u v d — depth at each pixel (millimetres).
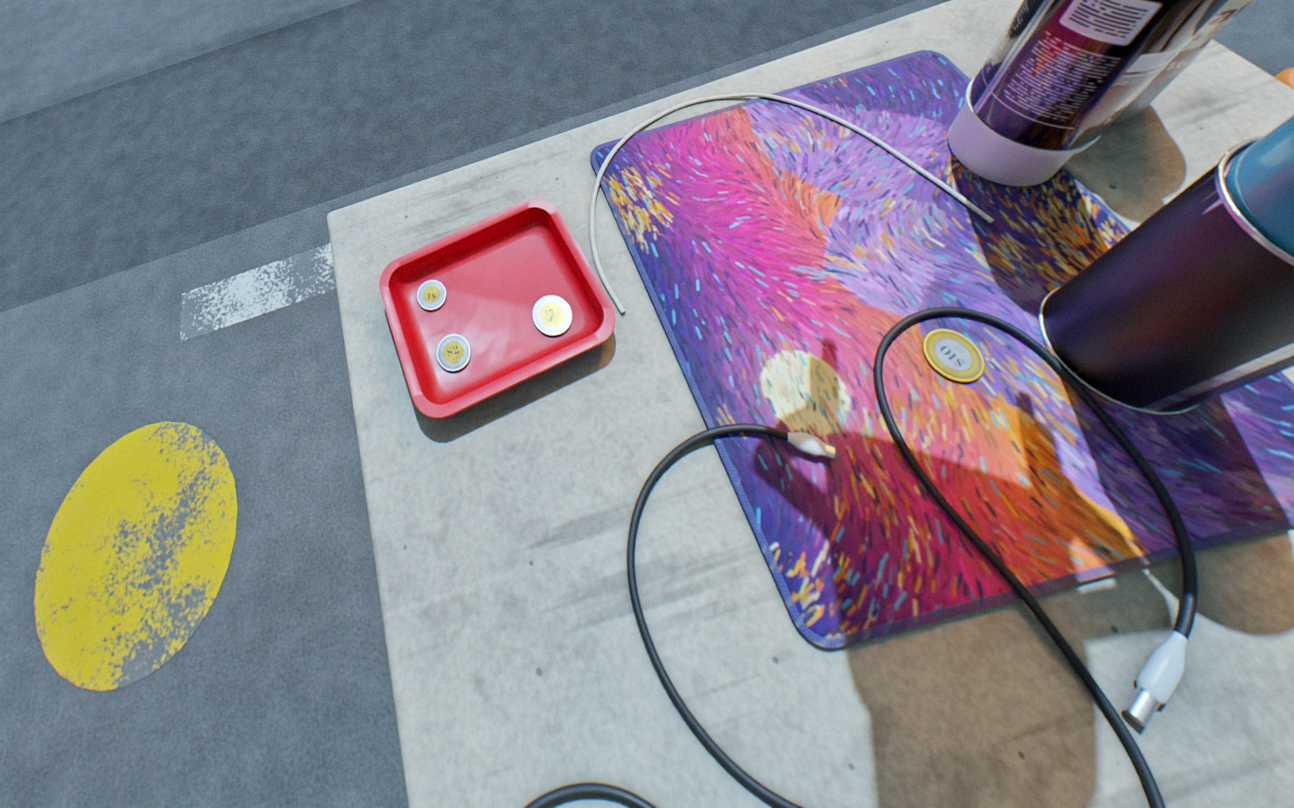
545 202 463
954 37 504
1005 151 399
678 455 361
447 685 323
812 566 319
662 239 445
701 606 321
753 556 330
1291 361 264
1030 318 368
